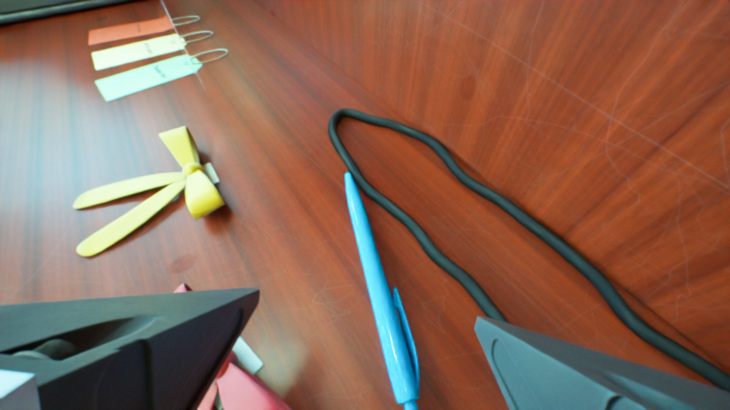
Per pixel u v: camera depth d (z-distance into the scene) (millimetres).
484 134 173
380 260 147
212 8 386
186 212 174
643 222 124
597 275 143
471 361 125
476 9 142
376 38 217
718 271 110
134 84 264
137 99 250
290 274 150
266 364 124
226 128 226
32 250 158
